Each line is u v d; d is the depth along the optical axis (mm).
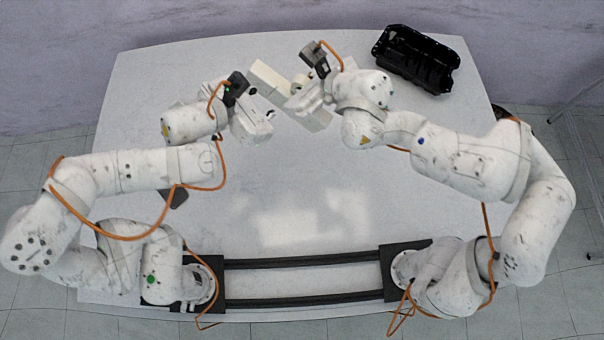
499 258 429
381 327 1534
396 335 1517
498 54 1555
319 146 1093
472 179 393
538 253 337
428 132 465
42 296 1500
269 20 1327
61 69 1367
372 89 548
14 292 1501
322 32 1293
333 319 1551
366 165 1071
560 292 1572
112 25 1185
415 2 1244
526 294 1576
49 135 1915
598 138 2011
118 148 1078
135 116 1129
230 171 1054
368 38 1288
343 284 928
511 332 1494
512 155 375
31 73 1344
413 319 1548
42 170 1810
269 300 878
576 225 1737
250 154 1078
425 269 639
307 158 1076
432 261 638
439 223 1001
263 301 877
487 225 453
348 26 1393
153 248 613
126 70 1216
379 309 903
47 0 988
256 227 988
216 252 955
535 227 350
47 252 368
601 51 1479
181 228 979
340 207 1017
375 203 1023
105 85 1580
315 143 1097
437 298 530
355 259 927
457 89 1205
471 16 1298
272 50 1249
